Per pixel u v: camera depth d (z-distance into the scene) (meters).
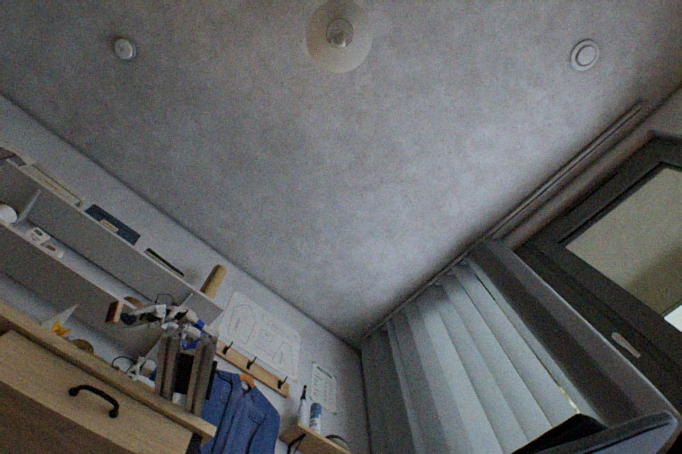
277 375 1.935
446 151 2.109
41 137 2.013
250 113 2.053
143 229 2.056
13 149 1.794
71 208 1.516
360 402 2.273
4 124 1.877
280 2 1.827
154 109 2.057
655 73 1.905
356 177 2.187
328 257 2.415
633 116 1.969
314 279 2.487
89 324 1.386
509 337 1.669
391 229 2.320
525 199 2.214
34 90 2.031
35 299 1.324
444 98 1.991
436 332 2.086
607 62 1.892
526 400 1.423
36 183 1.475
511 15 1.820
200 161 2.173
